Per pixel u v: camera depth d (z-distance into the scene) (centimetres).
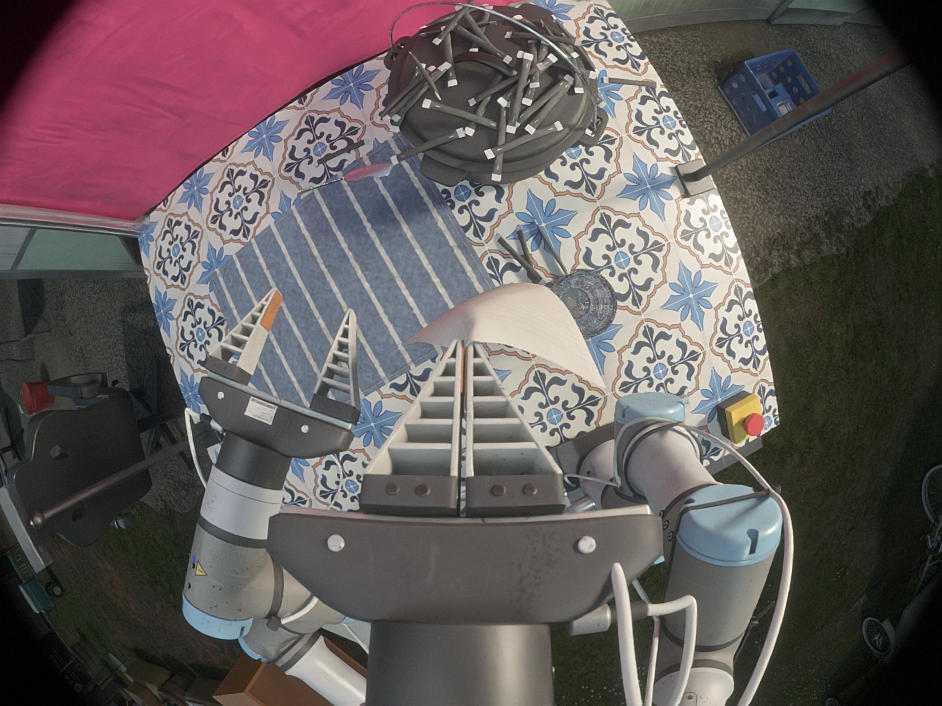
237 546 21.7
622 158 55.7
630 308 58.9
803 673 164.3
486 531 11.3
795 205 129.6
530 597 9.7
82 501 33.5
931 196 110.8
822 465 142.6
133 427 119.7
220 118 51.8
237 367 27.4
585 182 56.9
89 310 170.1
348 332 30.9
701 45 123.0
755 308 56.6
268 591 22.7
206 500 22.4
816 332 136.3
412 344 62.2
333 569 10.3
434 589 9.9
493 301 24.3
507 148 43.5
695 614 9.7
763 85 121.8
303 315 63.2
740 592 16.2
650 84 52.5
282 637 25.9
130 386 172.3
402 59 44.6
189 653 211.5
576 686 174.2
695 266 56.9
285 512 12.7
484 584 10.0
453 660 7.4
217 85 43.8
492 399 15.8
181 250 64.4
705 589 17.4
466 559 10.6
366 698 7.6
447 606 9.5
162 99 38.7
